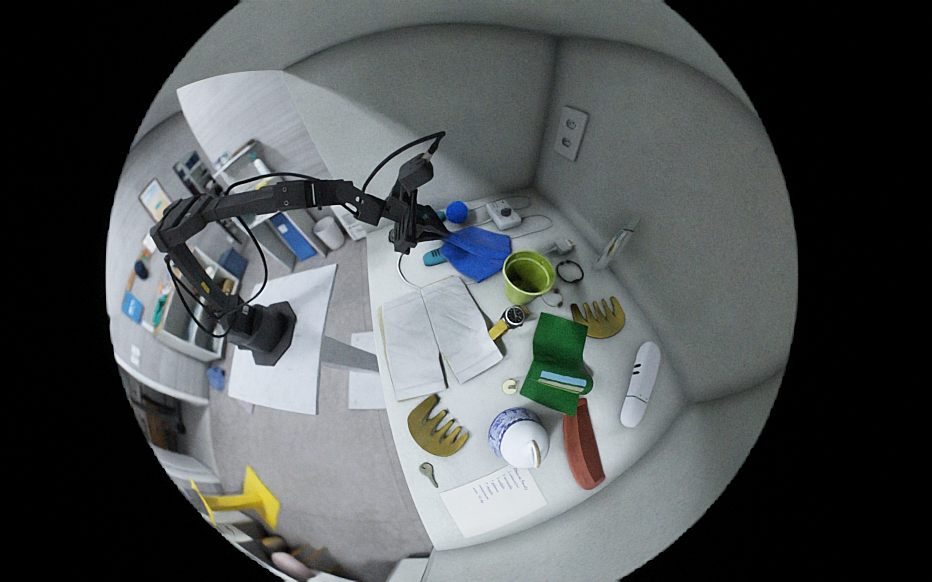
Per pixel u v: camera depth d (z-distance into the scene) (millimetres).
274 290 502
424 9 107
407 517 598
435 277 416
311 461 769
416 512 621
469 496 187
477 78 281
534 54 242
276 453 756
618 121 221
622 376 255
